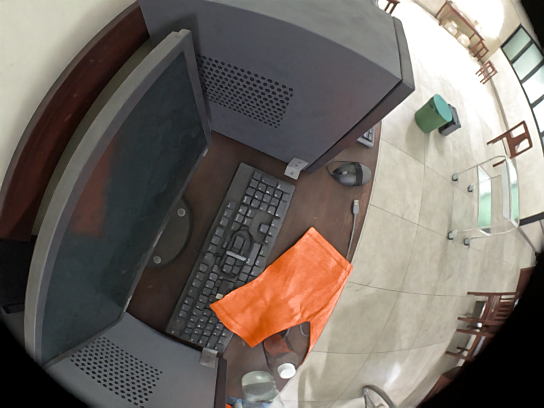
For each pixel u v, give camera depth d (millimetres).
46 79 170
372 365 832
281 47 206
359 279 1154
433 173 1520
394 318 1016
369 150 531
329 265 409
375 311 1052
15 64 108
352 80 202
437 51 2474
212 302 344
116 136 142
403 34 203
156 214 288
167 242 389
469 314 892
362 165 476
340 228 448
